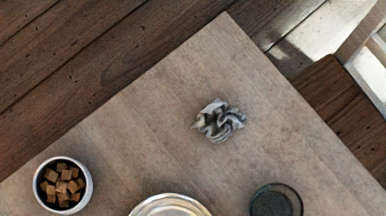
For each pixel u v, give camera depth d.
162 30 1.786
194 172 0.906
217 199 0.890
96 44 1.773
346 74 1.263
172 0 1.822
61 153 0.918
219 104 0.912
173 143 0.924
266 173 0.904
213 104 0.908
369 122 1.223
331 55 1.279
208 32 0.991
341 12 1.801
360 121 1.224
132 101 0.949
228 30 0.992
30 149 1.655
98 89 1.721
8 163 1.639
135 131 0.931
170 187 0.898
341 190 0.892
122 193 0.895
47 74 1.739
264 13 1.803
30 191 0.895
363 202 0.883
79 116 1.691
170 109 0.944
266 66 0.969
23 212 0.882
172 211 0.876
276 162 0.911
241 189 0.896
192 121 0.937
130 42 1.773
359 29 1.151
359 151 1.201
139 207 0.841
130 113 0.942
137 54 1.759
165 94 0.953
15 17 1.807
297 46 1.764
